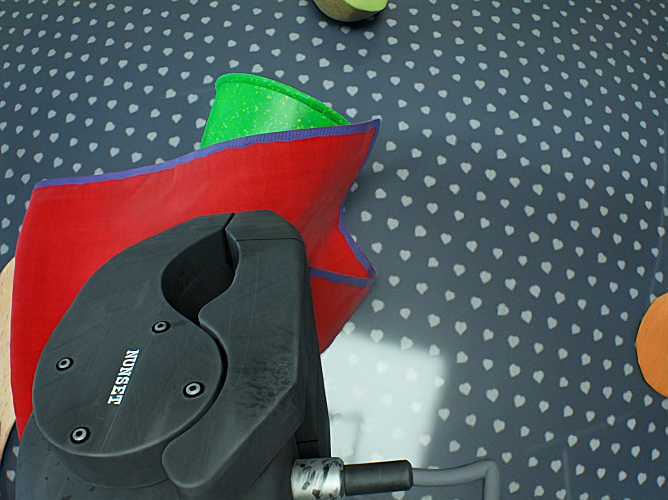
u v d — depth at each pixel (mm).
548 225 297
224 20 335
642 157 313
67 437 86
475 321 281
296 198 236
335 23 335
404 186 302
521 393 269
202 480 77
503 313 282
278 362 101
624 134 318
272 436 92
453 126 314
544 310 283
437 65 327
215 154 232
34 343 252
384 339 277
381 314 281
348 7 302
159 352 107
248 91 230
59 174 301
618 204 303
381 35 333
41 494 87
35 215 270
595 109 322
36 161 304
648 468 255
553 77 328
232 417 89
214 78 321
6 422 247
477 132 314
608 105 324
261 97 228
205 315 117
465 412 266
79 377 101
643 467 256
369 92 320
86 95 318
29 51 329
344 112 315
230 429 87
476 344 277
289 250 141
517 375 272
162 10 338
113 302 125
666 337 276
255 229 162
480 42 334
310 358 129
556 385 271
